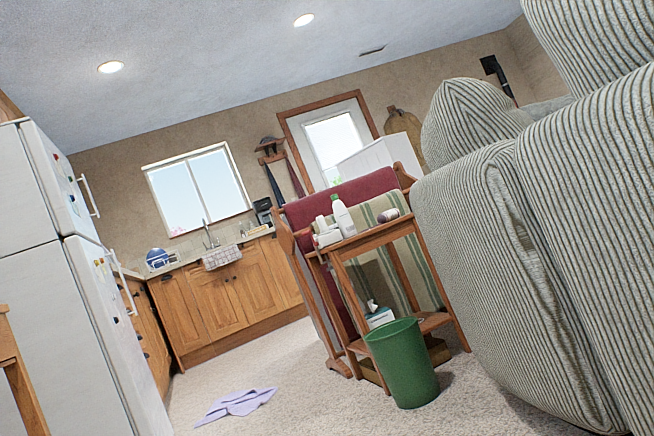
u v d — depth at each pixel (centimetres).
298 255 277.2
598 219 67.8
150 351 291.1
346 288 178.9
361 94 563.3
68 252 177.9
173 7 300.6
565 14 70.2
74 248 177.9
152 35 322.3
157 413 200.4
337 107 554.8
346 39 460.8
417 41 548.9
